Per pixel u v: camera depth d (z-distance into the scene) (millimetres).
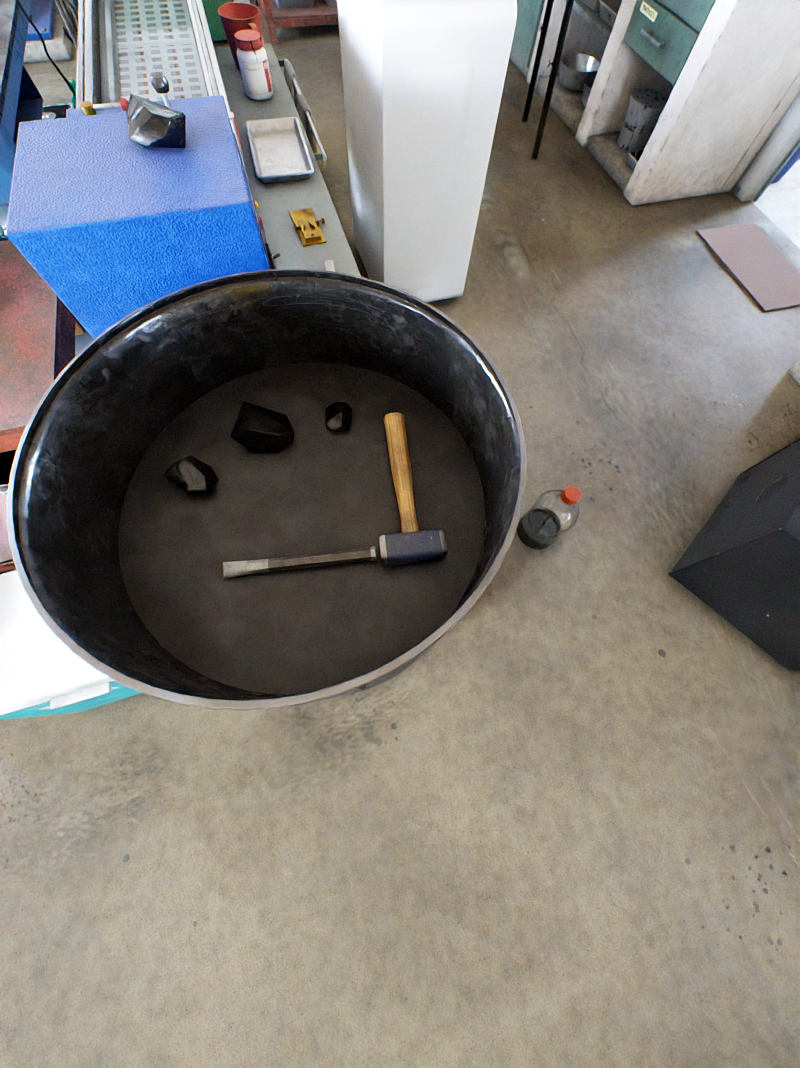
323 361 721
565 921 973
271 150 1166
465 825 1040
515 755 1109
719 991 935
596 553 1360
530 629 1248
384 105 1104
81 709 1061
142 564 564
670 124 1871
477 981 922
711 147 2010
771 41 1669
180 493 610
